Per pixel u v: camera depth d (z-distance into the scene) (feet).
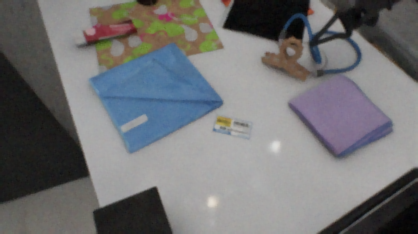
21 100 2.710
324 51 2.101
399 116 1.791
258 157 1.569
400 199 0.727
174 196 1.418
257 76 1.918
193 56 1.993
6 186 3.798
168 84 1.781
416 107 1.841
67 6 2.233
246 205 1.413
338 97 1.766
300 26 2.241
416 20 2.178
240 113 1.734
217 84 1.857
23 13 3.072
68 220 4.077
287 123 1.711
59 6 2.227
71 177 4.258
